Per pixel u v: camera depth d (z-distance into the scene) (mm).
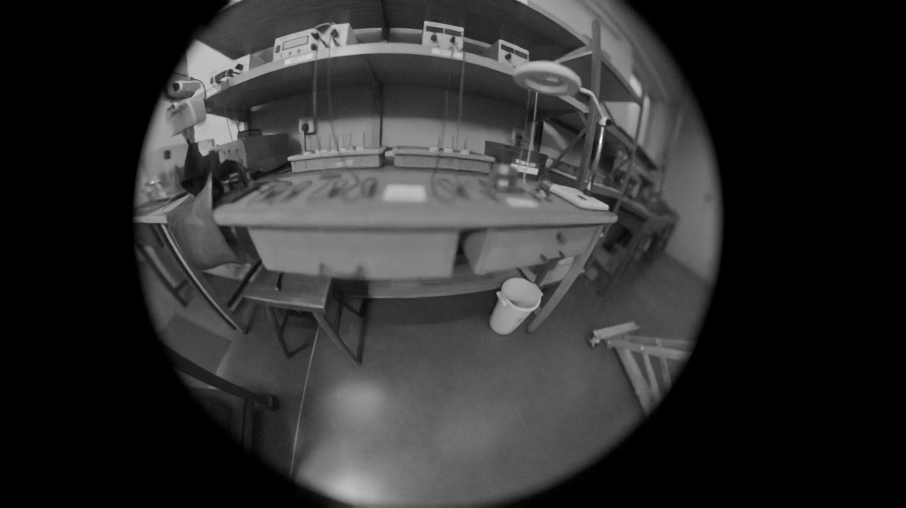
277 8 187
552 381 476
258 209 230
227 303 483
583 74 547
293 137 698
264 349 479
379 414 392
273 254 297
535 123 887
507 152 590
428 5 342
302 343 597
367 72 477
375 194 320
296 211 243
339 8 301
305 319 729
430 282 882
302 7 233
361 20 407
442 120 802
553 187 495
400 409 425
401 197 311
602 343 569
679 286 691
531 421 331
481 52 625
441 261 364
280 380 387
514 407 408
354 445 254
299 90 522
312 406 345
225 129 550
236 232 261
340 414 354
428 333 796
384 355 655
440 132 831
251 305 663
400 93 707
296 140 710
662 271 1006
